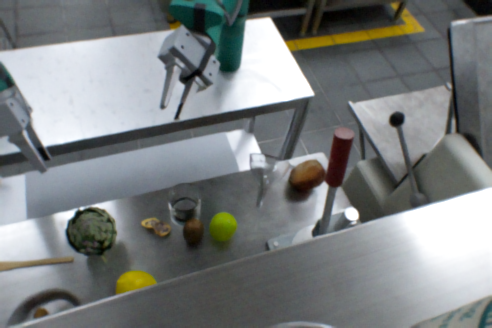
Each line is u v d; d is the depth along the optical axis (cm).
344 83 247.7
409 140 120.8
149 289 24.9
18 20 250.3
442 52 276.4
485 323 16.5
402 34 283.7
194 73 62.7
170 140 208.6
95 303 24.1
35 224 92.4
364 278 26.8
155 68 123.7
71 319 23.5
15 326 23.0
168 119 112.4
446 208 30.7
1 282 84.4
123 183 162.7
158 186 163.6
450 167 81.3
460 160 78.9
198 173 169.2
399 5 279.6
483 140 79.6
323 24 280.9
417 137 121.9
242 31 114.4
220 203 100.6
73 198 156.6
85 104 112.5
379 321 25.2
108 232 81.7
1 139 102.9
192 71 63.0
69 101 112.5
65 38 245.2
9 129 64.7
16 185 168.3
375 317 25.3
